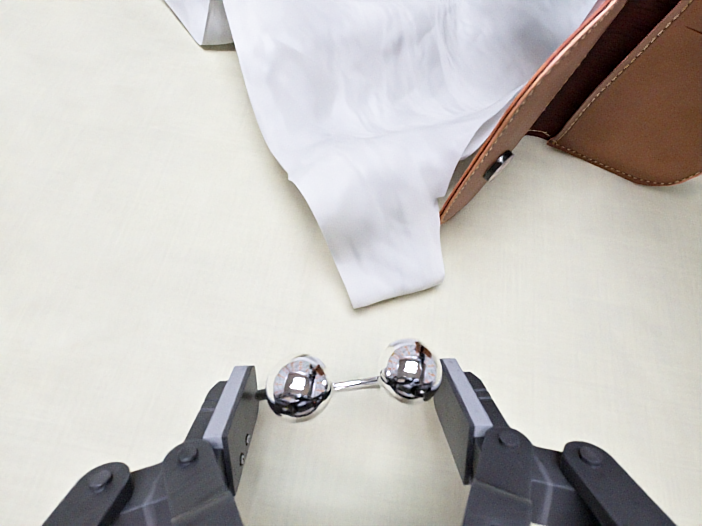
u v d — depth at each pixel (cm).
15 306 16.6
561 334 18.2
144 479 9.5
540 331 18.2
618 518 7.9
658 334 18.6
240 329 17.1
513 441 9.7
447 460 15.8
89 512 8.1
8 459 14.6
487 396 12.3
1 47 21.8
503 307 18.5
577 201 21.2
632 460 16.4
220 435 10.3
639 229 20.8
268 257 18.4
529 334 18.1
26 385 15.5
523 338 18.0
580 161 22.2
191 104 21.4
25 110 20.4
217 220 18.9
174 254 18.1
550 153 22.3
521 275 19.2
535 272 19.3
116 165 19.6
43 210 18.4
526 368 17.5
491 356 17.6
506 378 17.3
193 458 9.4
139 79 21.8
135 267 17.7
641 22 15.7
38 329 16.4
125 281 17.4
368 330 17.5
